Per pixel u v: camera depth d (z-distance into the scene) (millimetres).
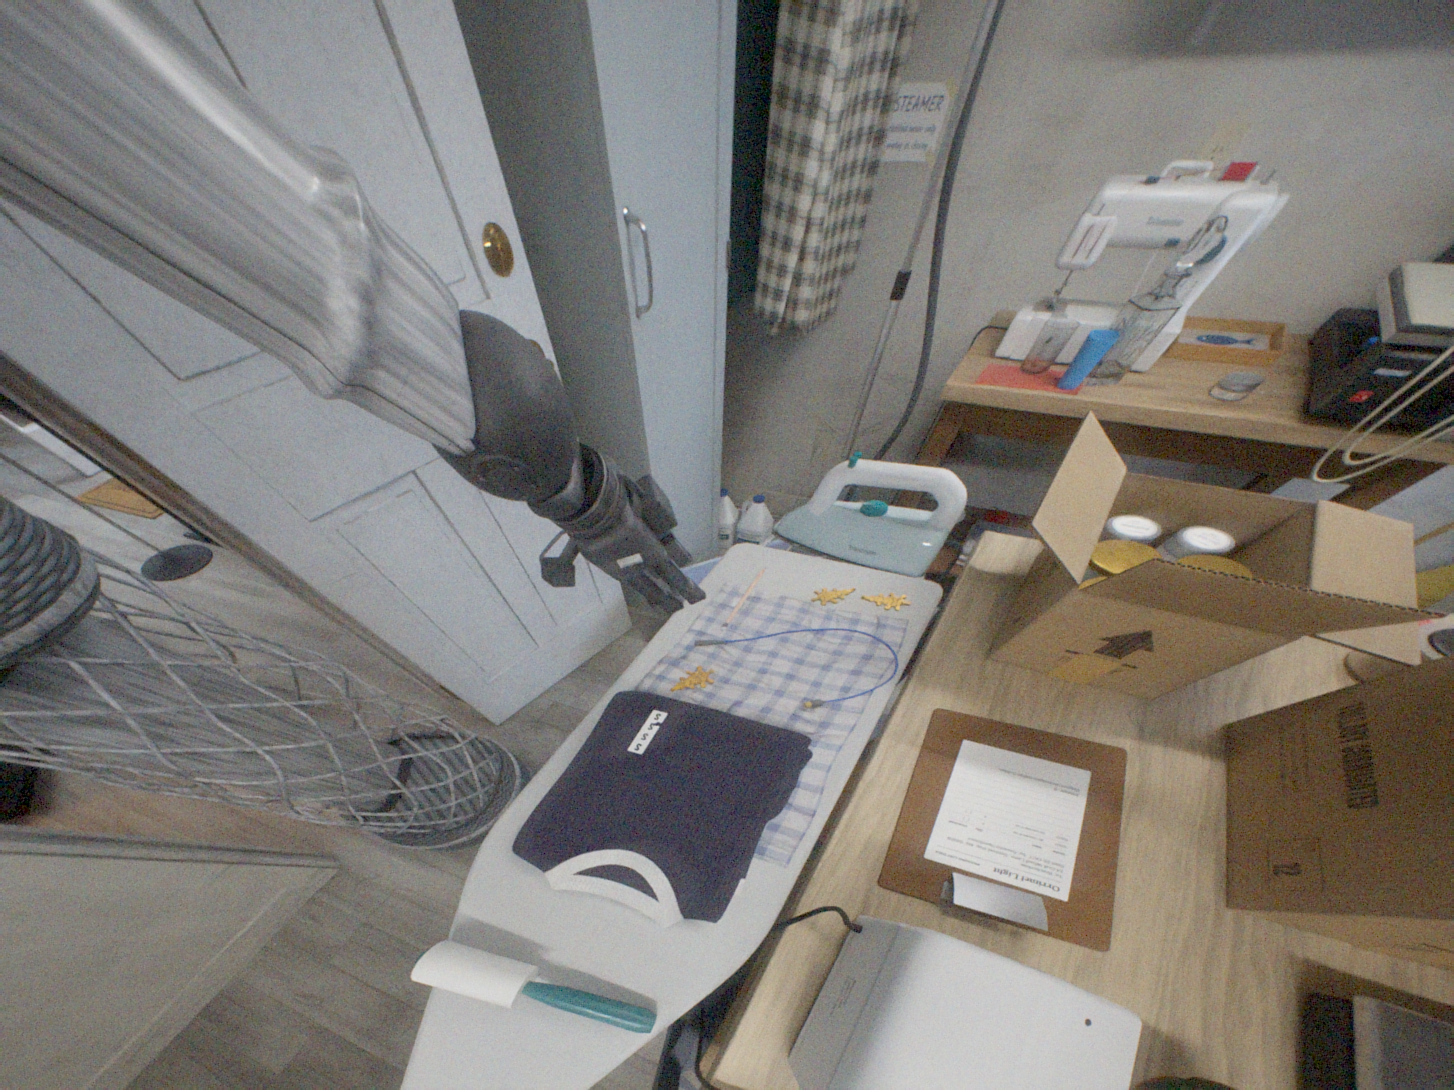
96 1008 957
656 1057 1083
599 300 828
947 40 872
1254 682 492
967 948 260
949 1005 246
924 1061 235
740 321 1417
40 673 560
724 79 749
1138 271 1049
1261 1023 347
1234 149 869
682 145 752
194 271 127
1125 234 845
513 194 730
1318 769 371
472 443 199
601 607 1504
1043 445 1437
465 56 538
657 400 1036
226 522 690
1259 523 470
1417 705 331
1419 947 327
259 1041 1139
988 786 446
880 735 496
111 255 124
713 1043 834
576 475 254
